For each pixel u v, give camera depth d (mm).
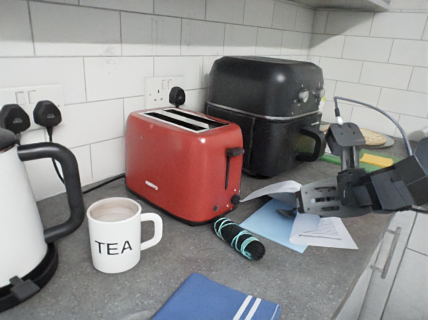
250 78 820
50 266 493
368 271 935
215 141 612
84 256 554
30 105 641
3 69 596
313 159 880
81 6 673
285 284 524
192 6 912
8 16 578
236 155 618
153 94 878
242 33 1128
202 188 624
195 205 636
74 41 682
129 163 738
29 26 609
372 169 1005
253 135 858
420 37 1298
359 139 485
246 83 829
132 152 718
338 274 556
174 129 627
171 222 670
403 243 968
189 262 558
